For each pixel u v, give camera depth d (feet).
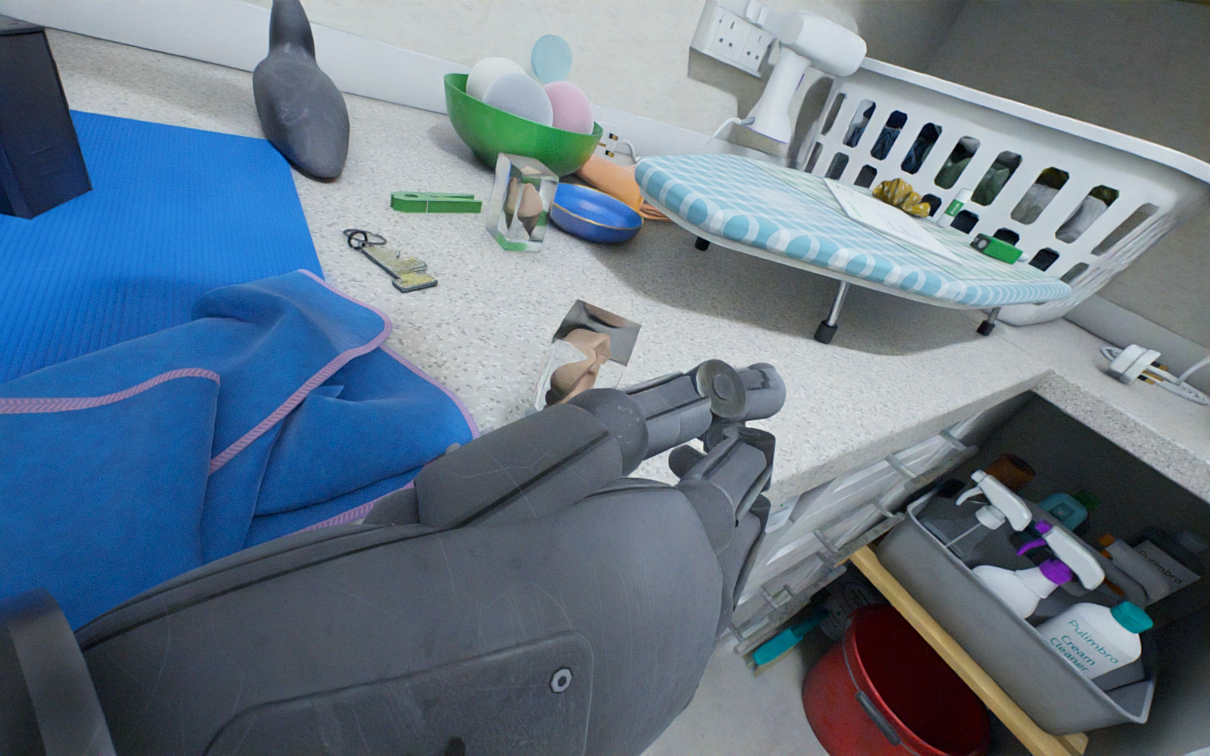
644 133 2.565
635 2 2.151
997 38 3.156
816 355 1.288
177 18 1.453
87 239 0.717
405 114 1.824
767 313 1.415
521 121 1.426
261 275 0.782
